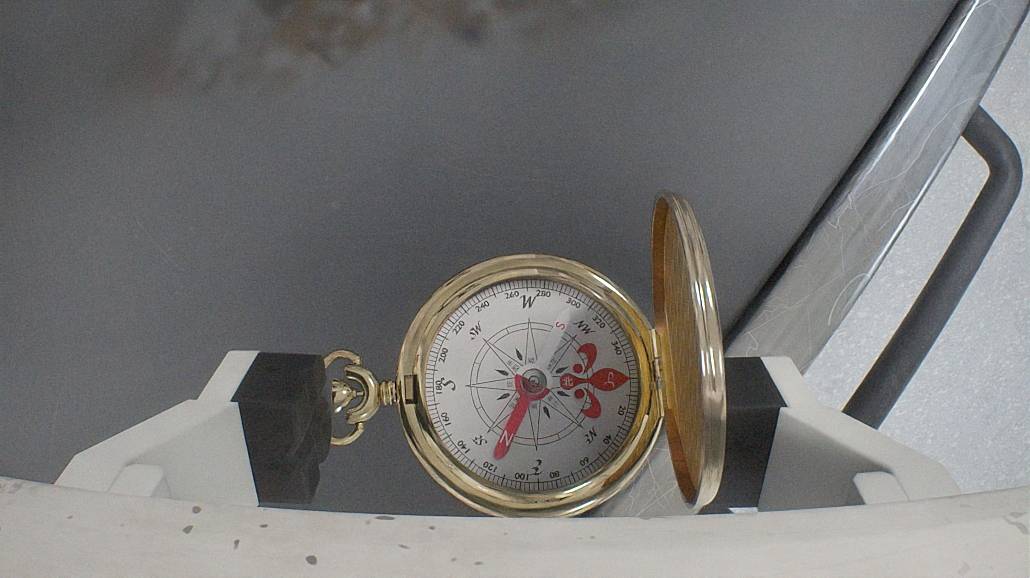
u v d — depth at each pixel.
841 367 1.078
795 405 0.100
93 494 0.067
